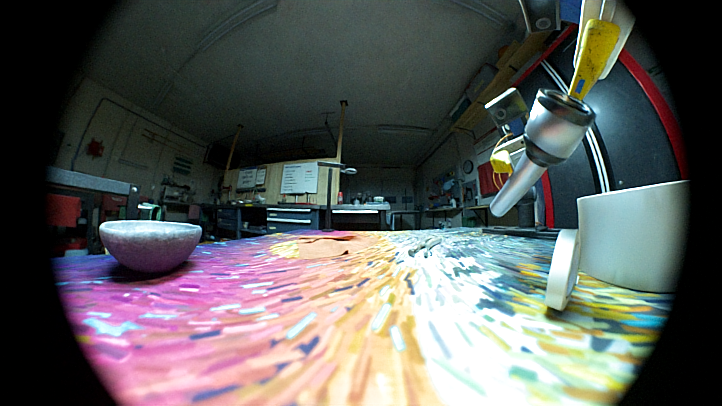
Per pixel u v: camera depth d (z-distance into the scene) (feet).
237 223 3.496
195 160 5.569
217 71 2.139
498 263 0.491
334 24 2.110
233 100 4.079
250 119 5.998
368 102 6.210
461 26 1.606
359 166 15.279
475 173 5.728
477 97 3.326
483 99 3.284
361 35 2.607
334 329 0.242
